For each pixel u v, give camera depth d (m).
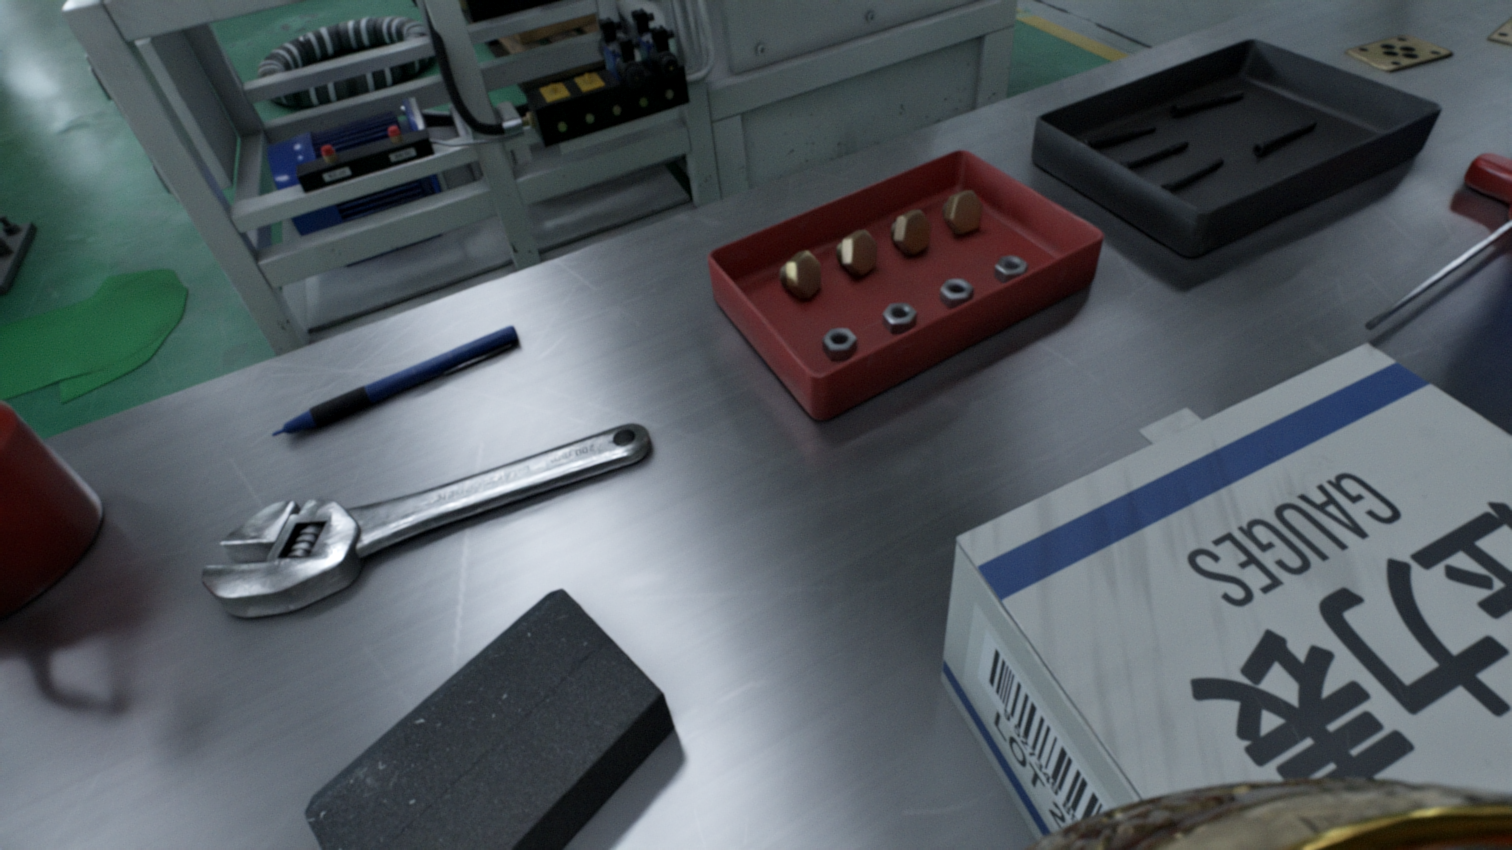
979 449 0.369
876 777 0.269
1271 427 0.255
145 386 1.865
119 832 0.279
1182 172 0.517
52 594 0.358
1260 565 0.220
